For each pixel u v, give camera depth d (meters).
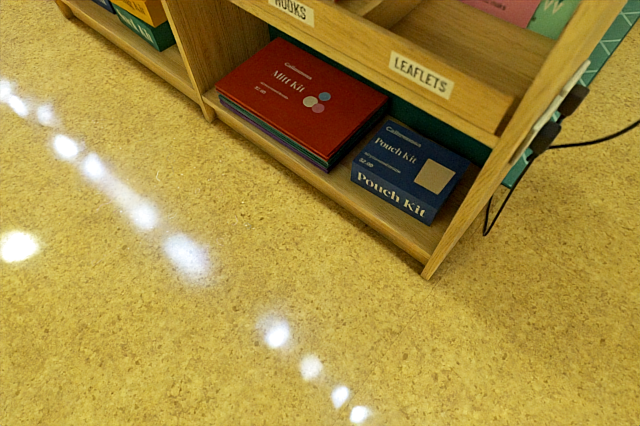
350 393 0.829
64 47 1.396
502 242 1.001
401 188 0.862
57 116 1.232
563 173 1.107
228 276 0.962
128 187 1.097
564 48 0.396
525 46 0.621
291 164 1.092
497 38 0.631
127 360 0.867
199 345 0.881
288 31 0.670
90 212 1.057
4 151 1.164
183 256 0.990
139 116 1.230
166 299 0.935
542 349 0.871
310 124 0.964
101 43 1.407
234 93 1.020
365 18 0.568
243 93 1.020
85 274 0.969
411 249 0.961
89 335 0.895
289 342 0.882
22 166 1.136
